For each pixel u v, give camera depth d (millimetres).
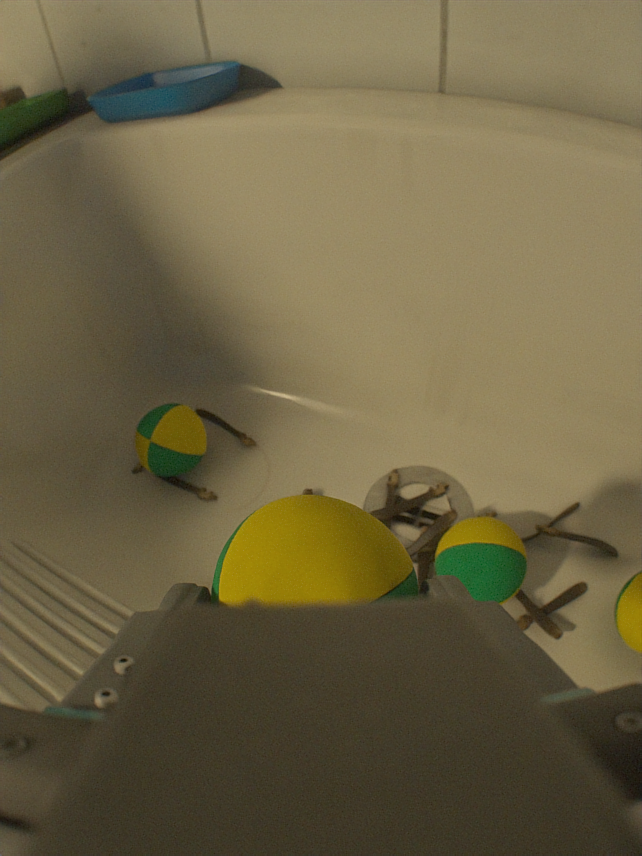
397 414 414
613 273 244
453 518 324
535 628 297
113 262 400
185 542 365
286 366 436
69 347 394
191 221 349
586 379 307
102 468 419
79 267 379
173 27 310
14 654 187
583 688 64
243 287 382
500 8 226
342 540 120
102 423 445
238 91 331
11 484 355
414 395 395
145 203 352
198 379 479
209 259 373
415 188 261
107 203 359
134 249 395
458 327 325
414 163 249
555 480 368
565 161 212
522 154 220
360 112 253
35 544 308
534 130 223
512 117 240
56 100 365
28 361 355
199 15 297
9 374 339
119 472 415
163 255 390
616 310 260
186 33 313
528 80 257
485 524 295
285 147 272
